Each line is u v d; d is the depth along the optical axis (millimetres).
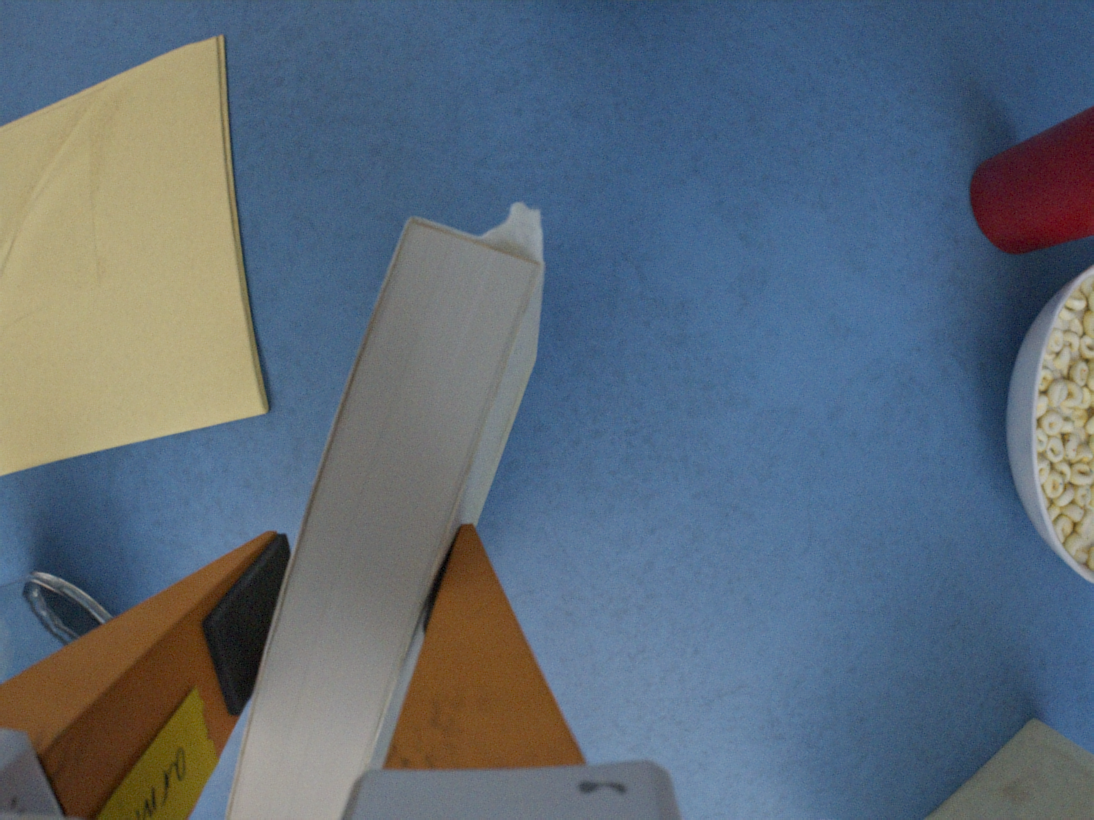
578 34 291
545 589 297
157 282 288
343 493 86
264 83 292
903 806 299
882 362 294
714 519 296
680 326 294
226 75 292
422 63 292
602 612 297
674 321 294
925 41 290
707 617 296
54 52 292
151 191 287
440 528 86
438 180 293
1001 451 294
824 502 295
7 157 290
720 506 295
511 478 296
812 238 293
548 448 295
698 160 292
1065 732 297
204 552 297
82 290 290
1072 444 238
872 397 294
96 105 288
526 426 295
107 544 297
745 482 295
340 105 292
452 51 291
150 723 65
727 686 297
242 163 293
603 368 294
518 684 61
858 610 296
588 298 294
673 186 292
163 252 287
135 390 289
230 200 290
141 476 296
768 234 293
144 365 289
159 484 296
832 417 294
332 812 87
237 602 90
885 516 295
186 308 288
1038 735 285
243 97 292
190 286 287
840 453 295
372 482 86
